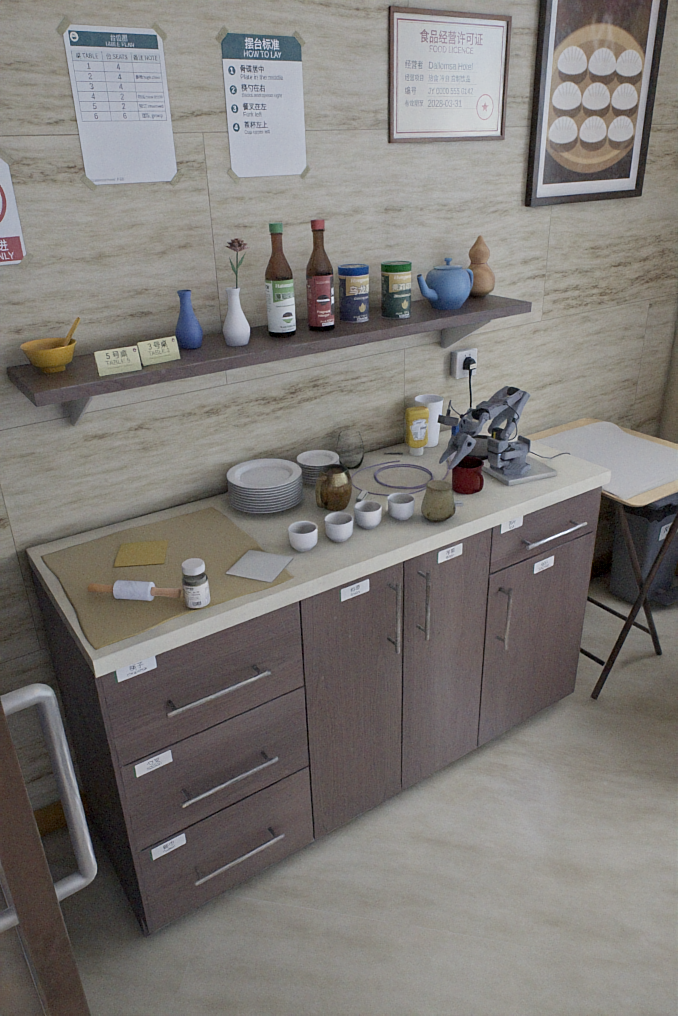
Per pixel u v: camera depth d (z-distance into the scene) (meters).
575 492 2.059
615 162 2.464
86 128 1.568
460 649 2.049
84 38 1.509
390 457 2.258
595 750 2.355
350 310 1.936
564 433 2.606
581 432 2.625
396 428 2.348
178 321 1.725
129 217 1.680
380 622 1.827
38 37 1.467
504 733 2.435
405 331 1.916
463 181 2.161
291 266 1.948
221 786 1.658
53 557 1.753
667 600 3.015
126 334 1.768
